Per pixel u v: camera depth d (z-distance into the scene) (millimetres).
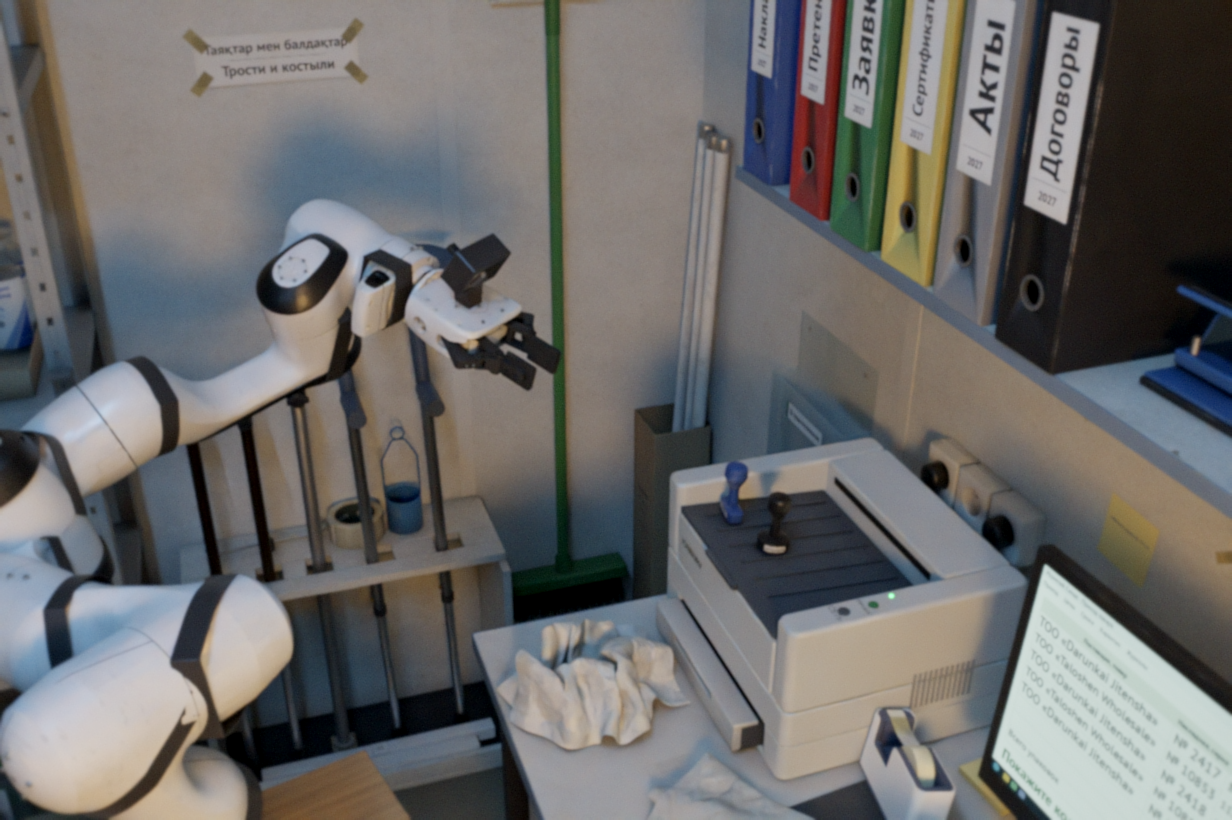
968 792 1342
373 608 2273
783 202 1317
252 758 2338
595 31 2098
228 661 973
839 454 1599
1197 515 1188
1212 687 939
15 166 1512
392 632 2490
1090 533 1352
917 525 1447
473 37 2034
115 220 1971
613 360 2402
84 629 1013
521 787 1673
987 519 1449
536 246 2240
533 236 2229
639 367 2429
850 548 1476
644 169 2243
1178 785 984
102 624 1012
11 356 1813
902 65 1055
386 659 2333
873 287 1734
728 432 2345
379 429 2299
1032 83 886
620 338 2385
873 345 1759
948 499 1560
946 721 1403
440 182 2125
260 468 2253
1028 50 899
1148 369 930
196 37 1887
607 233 2276
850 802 1325
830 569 1430
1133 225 881
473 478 2413
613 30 2108
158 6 1852
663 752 1400
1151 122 845
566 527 2481
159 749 926
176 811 962
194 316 2086
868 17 1088
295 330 1370
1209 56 837
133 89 1892
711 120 2197
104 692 901
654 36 2137
